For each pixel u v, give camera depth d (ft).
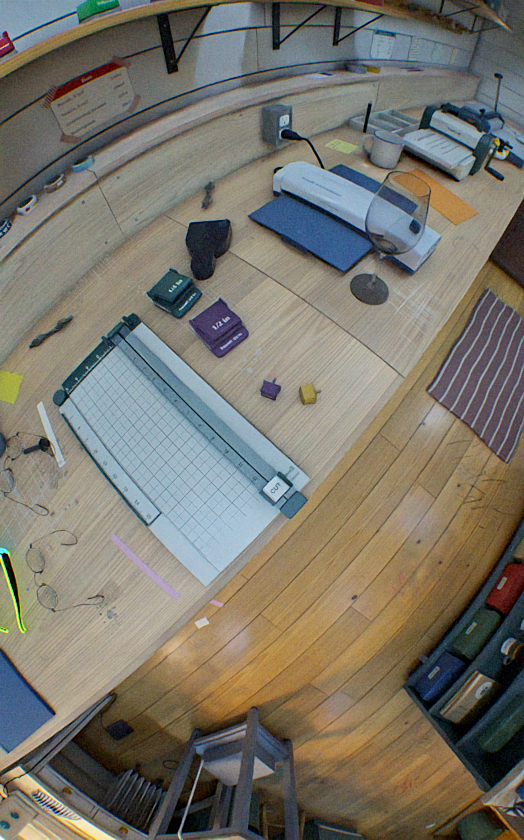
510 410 4.501
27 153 0.949
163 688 3.426
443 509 4.140
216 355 1.514
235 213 1.833
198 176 1.806
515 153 2.197
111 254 1.766
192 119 1.329
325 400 1.480
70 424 1.401
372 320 1.596
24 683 1.005
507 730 1.424
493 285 5.249
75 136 1.097
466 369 4.693
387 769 2.838
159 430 1.394
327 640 3.680
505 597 3.055
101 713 3.183
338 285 1.656
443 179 2.039
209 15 0.783
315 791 2.738
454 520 4.091
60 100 0.814
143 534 1.321
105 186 1.343
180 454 1.366
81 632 1.171
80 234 1.468
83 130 1.101
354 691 3.417
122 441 1.381
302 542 4.071
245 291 1.646
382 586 3.877
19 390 1.518
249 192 1.901
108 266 1.736
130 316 1.545
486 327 4.925
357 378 1.508
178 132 1.352
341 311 1.609
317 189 1.636
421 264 1.655
